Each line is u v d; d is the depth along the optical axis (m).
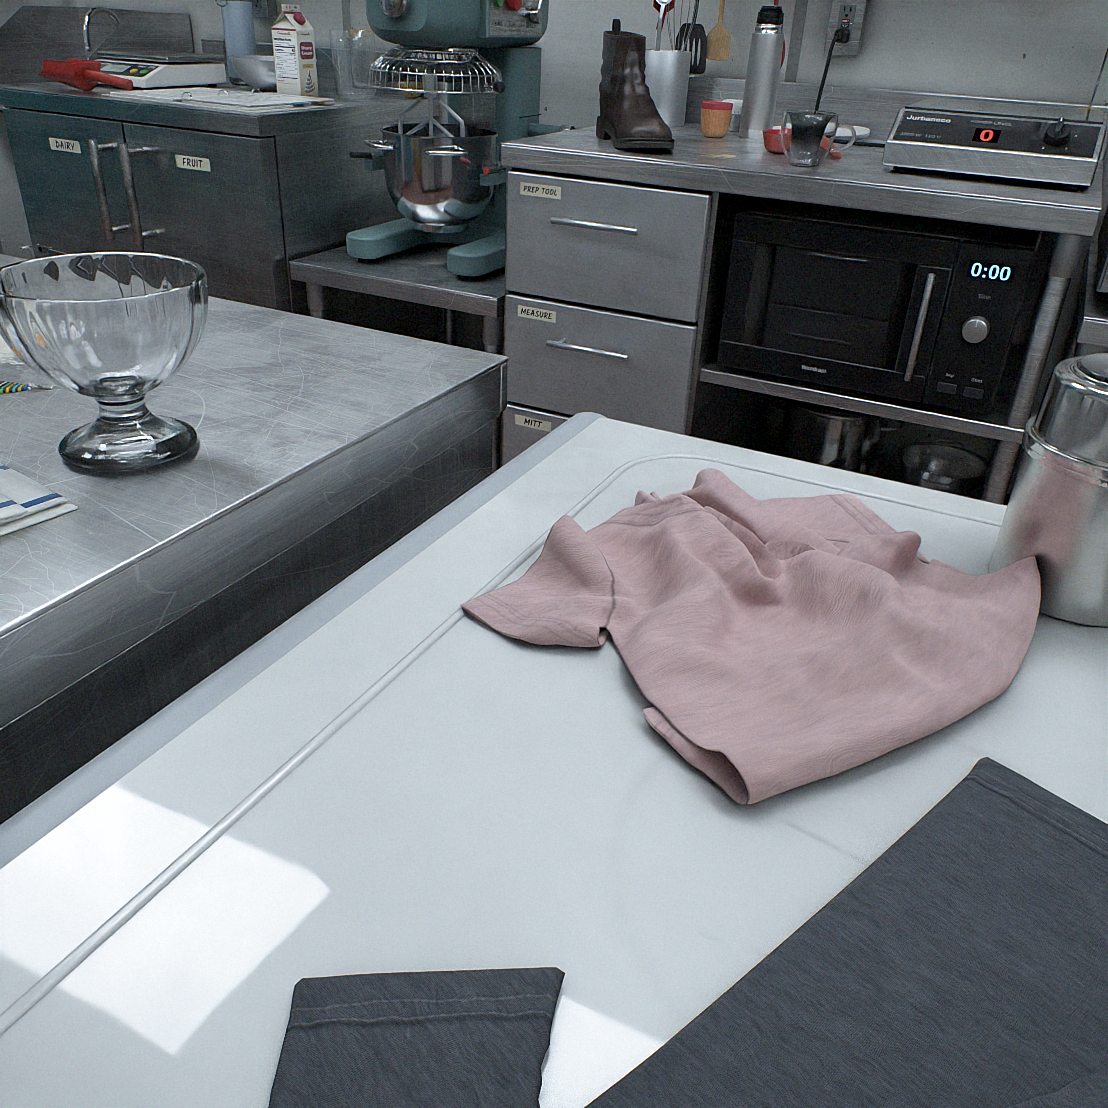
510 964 0.305
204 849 0.340
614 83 1.841
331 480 0.551
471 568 0.517
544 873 0.338
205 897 0.322
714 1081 0.268
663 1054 0.275
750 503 0.558
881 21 2.049
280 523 0.520
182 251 2.269
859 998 0.293
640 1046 0.283
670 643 0.435
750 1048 0.277
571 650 0.455
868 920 0.319
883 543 0.514
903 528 0.581
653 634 0.441
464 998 0.287
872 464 2.229
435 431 0.640
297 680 0.426
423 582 0.503
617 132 1.795
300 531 0.537
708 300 1.790
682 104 2.169
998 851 0.348
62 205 2.379
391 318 2.624
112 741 0.453
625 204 1.748
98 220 2.347
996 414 1.703
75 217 2.377
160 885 0.324
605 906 0.326
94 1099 0.262
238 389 0.623
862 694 0.413
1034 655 0.469
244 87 2.588
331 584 0.580
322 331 0.738
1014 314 1.569
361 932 0.313
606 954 0.310
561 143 1.826
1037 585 0.483
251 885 0.327
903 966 0.304
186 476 0.508
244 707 0.409
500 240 2.187
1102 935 0.318
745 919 0.324
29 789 0.416
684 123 2.264
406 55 1.986
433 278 2.101
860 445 2.177
